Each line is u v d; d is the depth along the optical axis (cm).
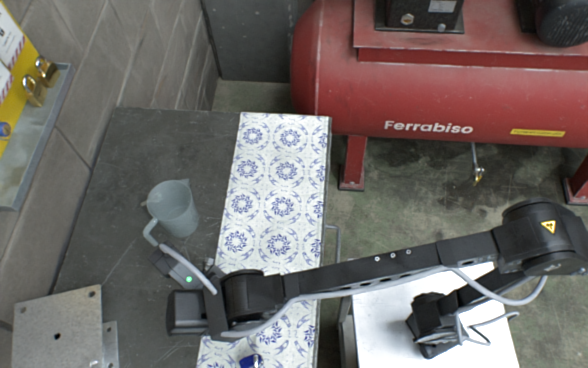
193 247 104.7
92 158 118.7
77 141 111.4
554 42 137.3
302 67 160.6
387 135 174.4
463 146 215.3
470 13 151.0
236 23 206.3
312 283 64.6
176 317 66.2
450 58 149.2
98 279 102.0
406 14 141.9
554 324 176.3
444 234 195.2
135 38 139.4
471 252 61.3
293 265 101.6
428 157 213.2
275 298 63.8
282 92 234.6
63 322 82.6
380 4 152.9
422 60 151.0
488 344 96.5
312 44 156.4
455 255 61.6
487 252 60.8
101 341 80.8
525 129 161.1
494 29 147.2
